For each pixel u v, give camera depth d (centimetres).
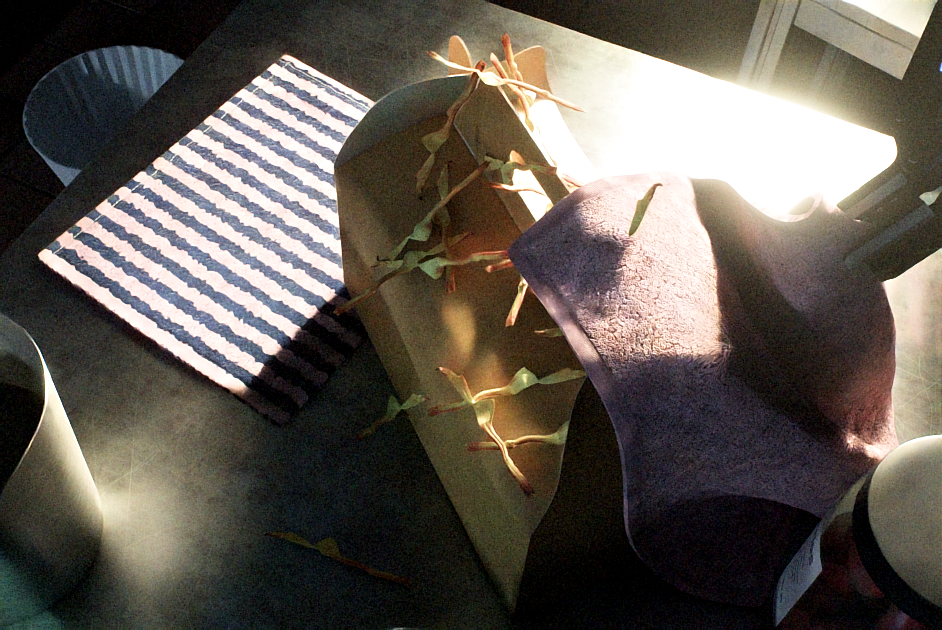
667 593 57.0
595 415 44.4
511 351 51.1
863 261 41.7
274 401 62.7
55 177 191.7
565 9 221.9
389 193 56.9
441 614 56.0
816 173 74.9
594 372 42.4
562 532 48.4
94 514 56.0
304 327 65.8
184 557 57.5
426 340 53.3
